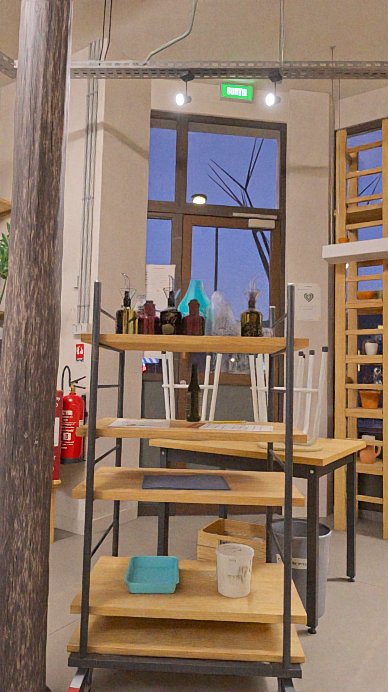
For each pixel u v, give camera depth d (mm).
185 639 1582
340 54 3491
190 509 3662
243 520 3571
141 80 3703
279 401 3803
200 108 3854
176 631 1631
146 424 1748
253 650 1527
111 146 3400
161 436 1566
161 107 3811
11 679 1385
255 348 1708
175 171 3827
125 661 1489
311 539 2003
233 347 1686
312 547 1999
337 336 3483
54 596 2257
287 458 1513
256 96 3924
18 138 1523
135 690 1591
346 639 1943
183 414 3702
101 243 3298
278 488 1664
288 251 3823
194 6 2680
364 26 3212
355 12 3093
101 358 3281
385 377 3289
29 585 1419
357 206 3520
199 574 1808
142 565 1858
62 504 3280
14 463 1428
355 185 3846
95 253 3285
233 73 2768
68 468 3275
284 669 1468
